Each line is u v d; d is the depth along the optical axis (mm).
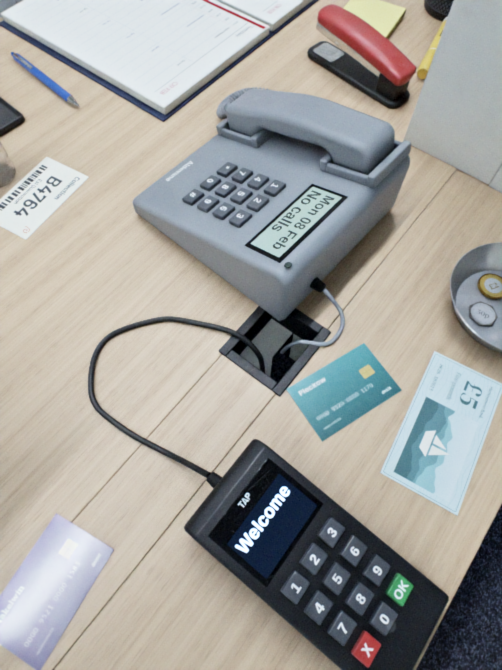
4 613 330
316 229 393
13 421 392
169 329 432
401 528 359
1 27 633
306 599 304
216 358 420
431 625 308
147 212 461
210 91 580
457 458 382
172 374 413
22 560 346
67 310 440
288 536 315
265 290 402
